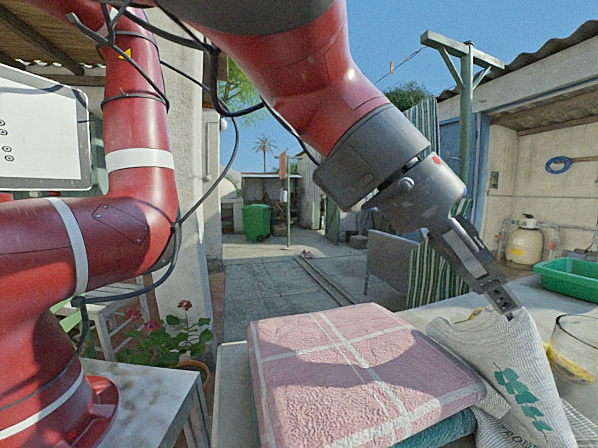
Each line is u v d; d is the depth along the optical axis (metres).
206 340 0.851
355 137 0.167
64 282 0.193
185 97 0.887
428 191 0.157
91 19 0.248
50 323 0.242
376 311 0.327
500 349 0.174
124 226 0.252
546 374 0.146
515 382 0.156
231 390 0.252
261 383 0.193
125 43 0.286
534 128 2.652
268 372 0.206
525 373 0.152
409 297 1.169
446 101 2.168
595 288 0.404
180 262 0.995
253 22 0.088
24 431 0.199
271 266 3.054
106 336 0.998
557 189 2.507
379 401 0.164
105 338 0.991
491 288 0.154
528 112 2.149
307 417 0.155
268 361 0.221
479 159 1.933
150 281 2.363
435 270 0.995
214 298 2.040
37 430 0.208
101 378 0.347
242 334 1.491
